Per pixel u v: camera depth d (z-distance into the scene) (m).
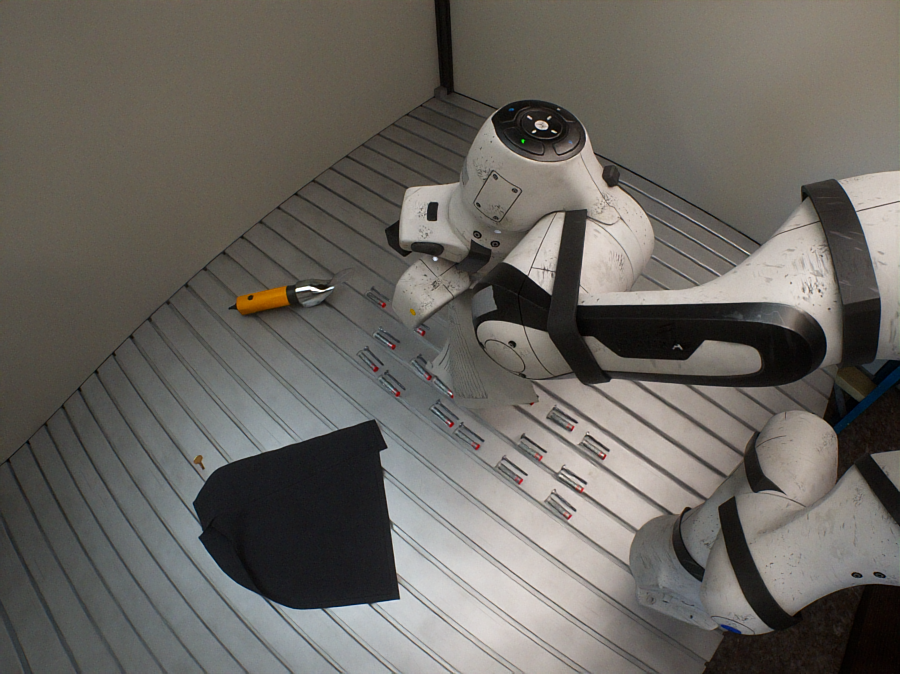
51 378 0.830
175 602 0.688
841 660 1.140
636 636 0.658
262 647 0.658
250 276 1.056
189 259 1.013
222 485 0.789
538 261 0.346
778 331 0.220
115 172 0.747
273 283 1.028
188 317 0.990
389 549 0.746
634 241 0.368
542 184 0.346
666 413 0.852
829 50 0.652
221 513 0.752
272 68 0.901
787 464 0.418
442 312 0.976
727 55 0.792
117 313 0.913
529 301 0.325
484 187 0.370
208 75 0.792
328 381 0.918
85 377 0.909
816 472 0.403
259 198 1.089
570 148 0.332
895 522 0.274
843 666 1.128
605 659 0.643
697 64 0.853
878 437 1.505
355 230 1.103
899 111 0.640
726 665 1.169
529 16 1.029
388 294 1.003
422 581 0.720
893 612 1.192
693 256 1.039
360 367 0.931
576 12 0.944
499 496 0.788
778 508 0.391
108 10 0.580
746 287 0.235
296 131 1.061
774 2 0.658
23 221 0.643
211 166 0.927
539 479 0.801
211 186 0.956
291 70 0.942
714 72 0.840
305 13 0.872
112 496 0.787
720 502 0.515
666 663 0.630
